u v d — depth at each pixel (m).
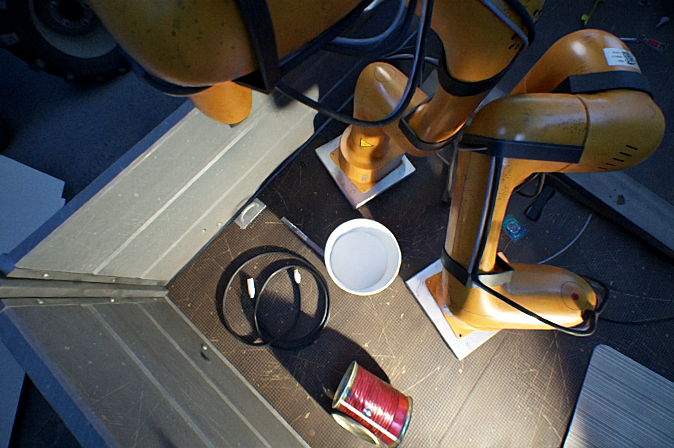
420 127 0.373
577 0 0.859
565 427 0.544
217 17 0.117
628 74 0.275
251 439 0.437
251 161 0.580
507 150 0.266
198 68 0.130
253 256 0.639
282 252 0.641
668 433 0.536
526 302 0.328
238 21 0.123
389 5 0.615
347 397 0.490
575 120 0.264
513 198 0.679
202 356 0.535
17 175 1.030
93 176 1.311
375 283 0.618
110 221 0.391
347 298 0.617
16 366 0.990
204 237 0.629
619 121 0.263
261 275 0.634
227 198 0.599
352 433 0.545
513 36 0.234
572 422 0.543
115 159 1.335
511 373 0.572
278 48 0.150
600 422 0.542
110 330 0.409
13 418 0.973
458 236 0.326
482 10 0.224
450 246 0.343
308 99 0.178
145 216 0.439
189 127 0.394
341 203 0.681
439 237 0.654
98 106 1.422
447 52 0.271
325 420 0.552
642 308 0.604
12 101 1.437
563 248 0.643
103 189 0.354
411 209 0.674
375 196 0.680
